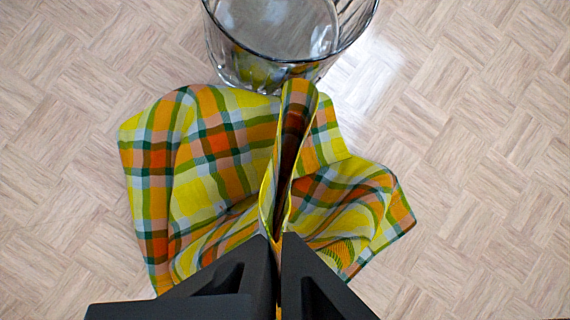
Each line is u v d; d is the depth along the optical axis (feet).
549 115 1.048
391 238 0.971
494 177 1.021
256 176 0.876
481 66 1.032
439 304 0.988
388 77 1.000
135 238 0.908
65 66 0.908
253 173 0.872
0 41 0.893
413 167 0.996
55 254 0.886
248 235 0.564
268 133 0.858
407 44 1.010
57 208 0.891
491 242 1.012
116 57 0.922
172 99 0.842
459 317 0.993
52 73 0.904
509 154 1.029
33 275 0.879
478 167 1.017
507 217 1.021
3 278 0.871
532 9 1.057
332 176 0.925
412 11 1.016
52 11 0.910
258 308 0.297
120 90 0.920
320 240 0.681
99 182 0.905
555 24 1.063
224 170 0.841
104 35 0.921
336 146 0.919
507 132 1.032
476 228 1.009
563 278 1.031
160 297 0.322
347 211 0.747
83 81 0.911
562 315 1.026
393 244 0.981
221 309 0.270
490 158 1.023
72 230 0.893
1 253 0.873
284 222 0.420
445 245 0.997
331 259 0.561
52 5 0.911
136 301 0.278
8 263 0.874
